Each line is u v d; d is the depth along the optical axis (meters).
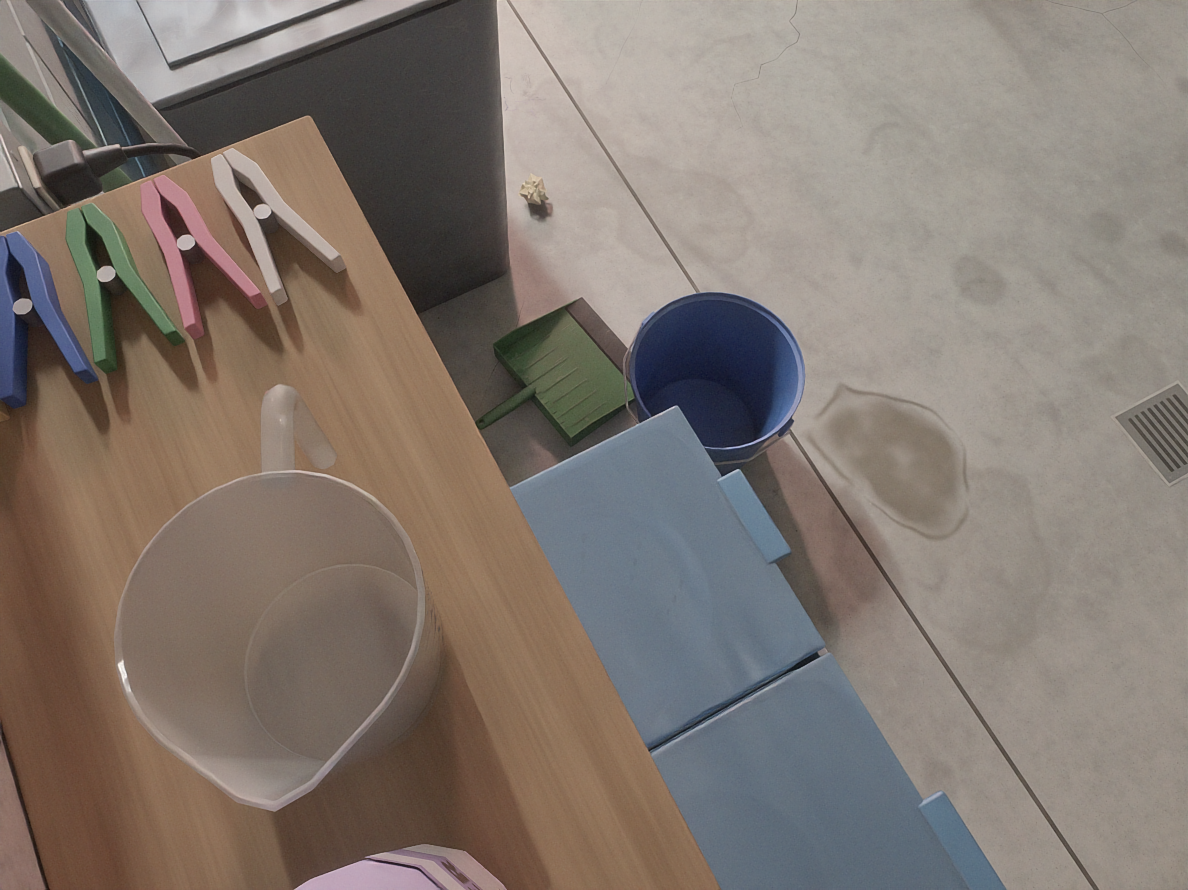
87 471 0.357
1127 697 1.605
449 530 0.350
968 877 0.807
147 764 0.319
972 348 1.843
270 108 1.217
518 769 0.320
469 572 0.344
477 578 0.344
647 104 2.050
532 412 1.781
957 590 1.667
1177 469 1.754
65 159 0.547
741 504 0.924
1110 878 1.504
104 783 0.317
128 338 0.377
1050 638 1.639
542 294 1.875
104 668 0.331
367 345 0.378
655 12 2.144
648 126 2.029
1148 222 1.952
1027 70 2.094
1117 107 2.058
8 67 0.645
